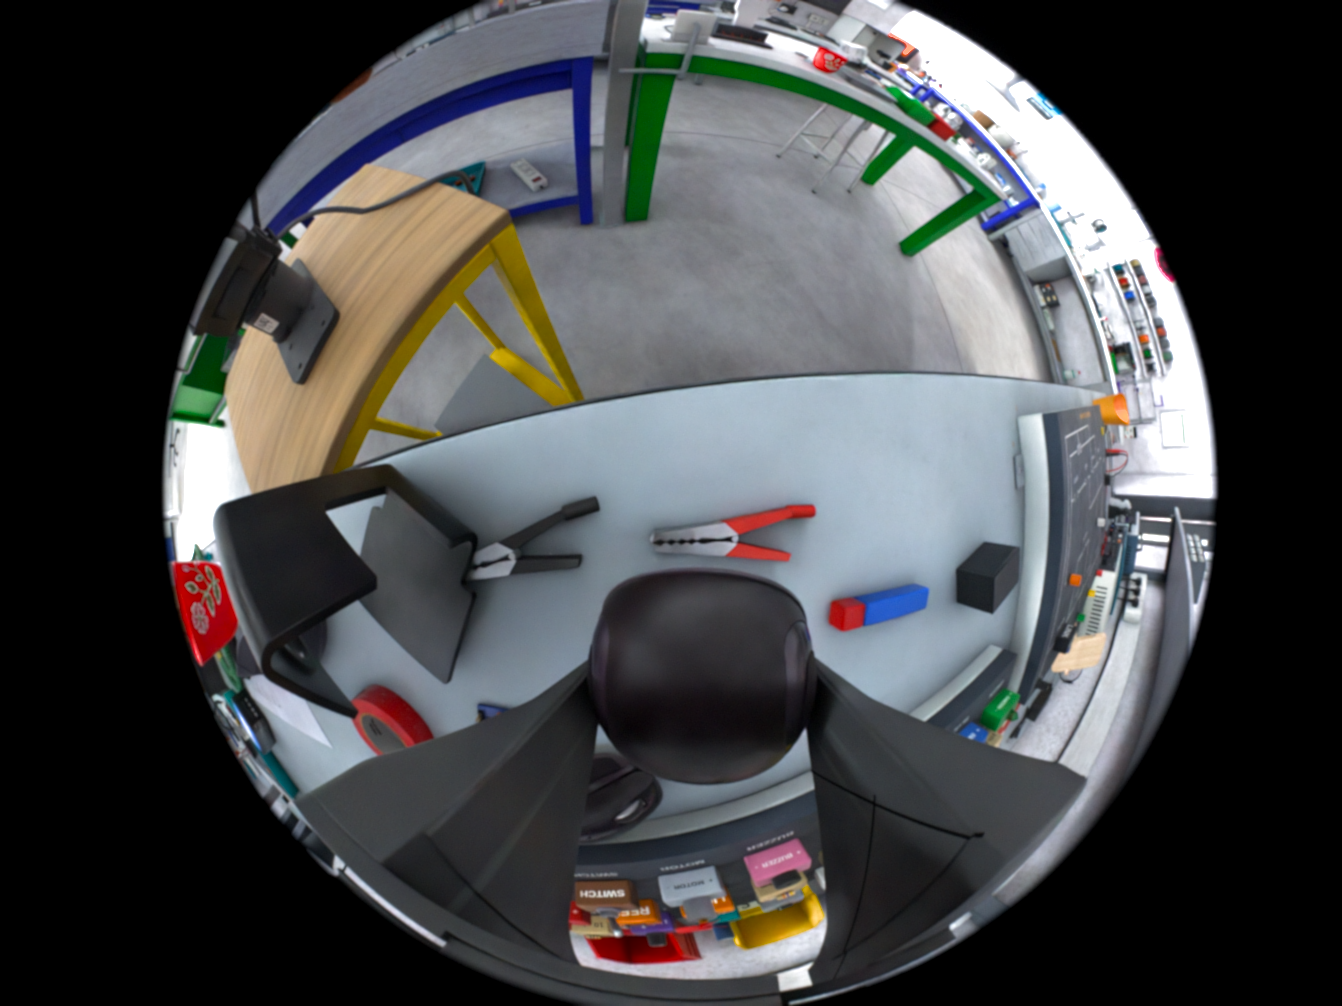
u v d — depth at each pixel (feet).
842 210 3.926
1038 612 0.596
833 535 0.507
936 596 0.574
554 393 2.708
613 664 0.183
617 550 0.439
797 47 0.955
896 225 4.214
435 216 0.467
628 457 0.440
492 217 0.507
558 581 0.423
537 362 3.118
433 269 0.485
